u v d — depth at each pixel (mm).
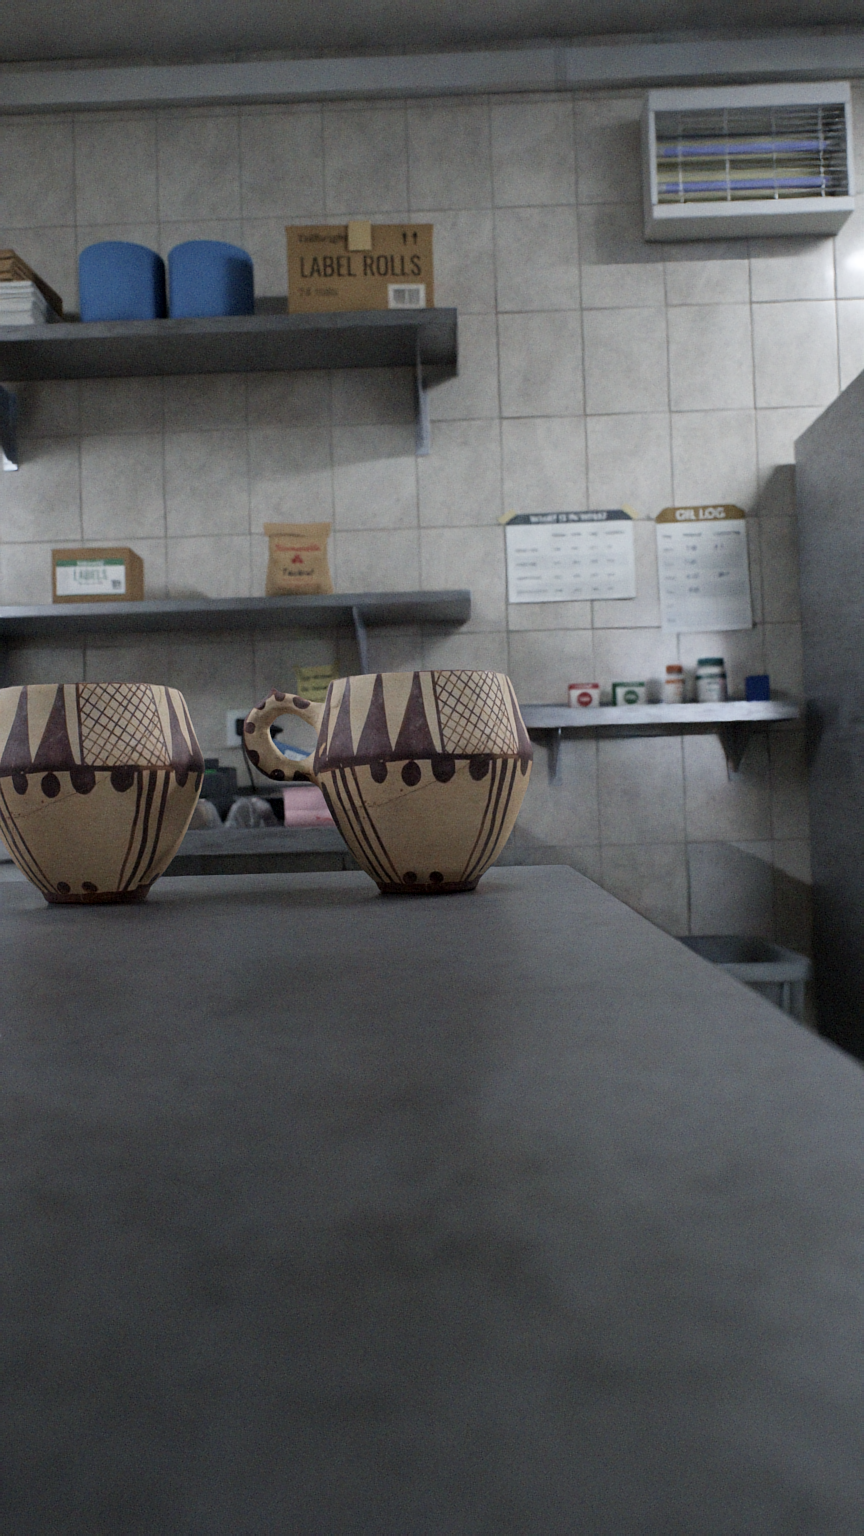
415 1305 113
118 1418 94
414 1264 123
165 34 2543
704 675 2414
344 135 2598
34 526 2586
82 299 2383
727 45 2541
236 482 2579
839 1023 2327
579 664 2549
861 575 2119
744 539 2547
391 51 2602
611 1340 105
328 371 2582
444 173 2590
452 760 542
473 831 559
